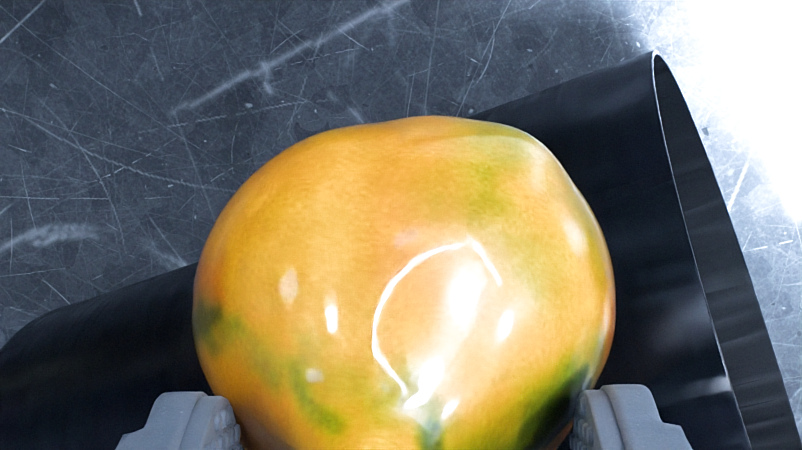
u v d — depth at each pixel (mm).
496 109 298
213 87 396
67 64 400
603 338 185
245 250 177
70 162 414
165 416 163
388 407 161
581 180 247
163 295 324
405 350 164
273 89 394
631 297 229
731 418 218
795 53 366
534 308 170
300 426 165
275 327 171
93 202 419
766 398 382
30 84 405
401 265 166
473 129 183
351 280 168
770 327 402
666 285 227
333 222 172
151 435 159
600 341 184
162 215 417
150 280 346
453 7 375
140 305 325
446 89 386
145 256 424
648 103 255
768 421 380
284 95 394
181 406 166
